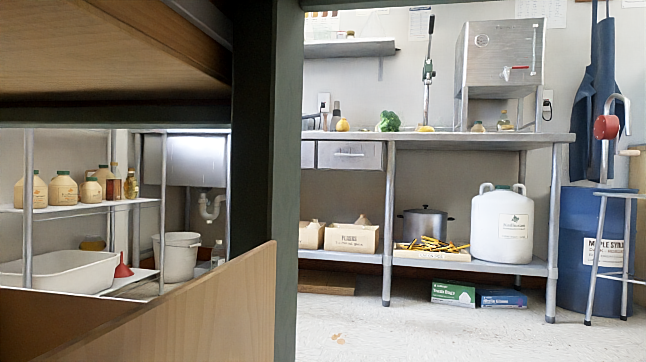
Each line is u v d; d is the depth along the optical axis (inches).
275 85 11.65
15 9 6.99
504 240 67.71
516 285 83.91
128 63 10.41
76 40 8.62
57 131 64.59
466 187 89.04
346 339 56.91
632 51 81.52
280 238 12.64
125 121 14.16
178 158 79.93
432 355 52.62
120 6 7.90
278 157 12.16
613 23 75.87
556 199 64.85
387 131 72.47
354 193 94.60
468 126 88.73
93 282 57.29
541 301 77.20
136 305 15.63
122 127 15.60
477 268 67.27
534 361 51.73
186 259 83.38
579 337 60.05
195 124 13.83
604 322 66.73
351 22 94.07
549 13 84.73
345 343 55.56
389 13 92.10
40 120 14.97
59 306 16.35
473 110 88.44
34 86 13.82
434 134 67.30
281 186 12.57
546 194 85.49
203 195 87.72
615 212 68.66
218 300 7.89
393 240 89.57
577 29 83.65
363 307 70.78
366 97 93.59
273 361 11.61
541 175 85.64
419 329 61.39
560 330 62.63
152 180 81.32
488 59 73.37
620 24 81.91
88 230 71.72
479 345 56.17
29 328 16.67
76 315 16.19
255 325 10.02
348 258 72.09
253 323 9.88
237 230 11.85
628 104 64.23
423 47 90.56
